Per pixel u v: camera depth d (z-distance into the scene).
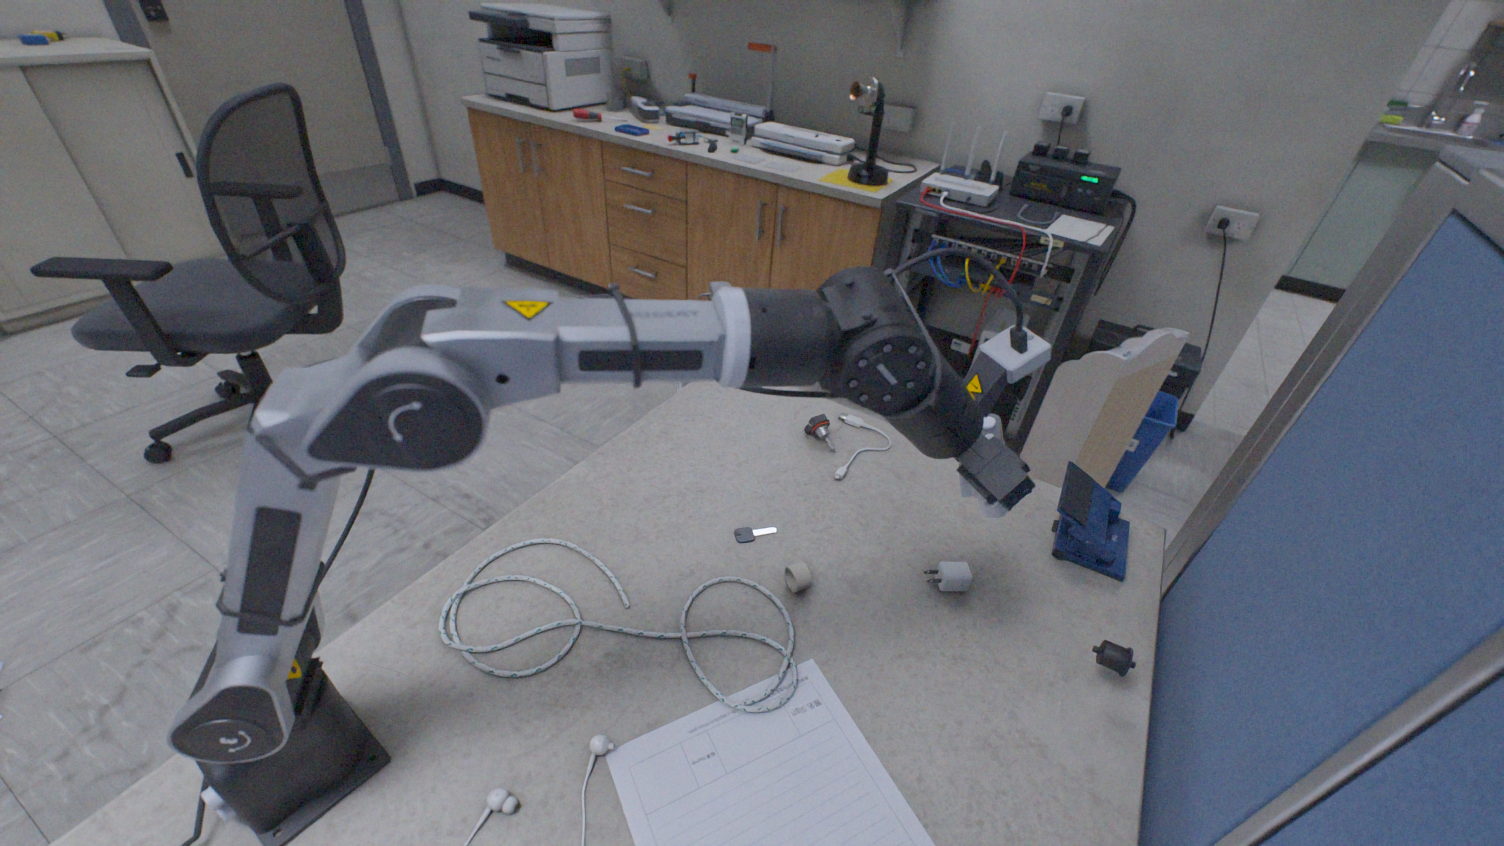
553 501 0.762
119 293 1.385
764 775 0.524
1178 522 1.938
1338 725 0.377
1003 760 0.550
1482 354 0.390
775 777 0.523
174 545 1.574
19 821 1.083
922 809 0.513
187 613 1.426
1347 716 0.373
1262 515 0.612
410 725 0.535
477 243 3.257
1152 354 1.555
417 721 0.538
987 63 2.085
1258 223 1.932
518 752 0.524
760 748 0.542
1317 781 0.372
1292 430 0.626
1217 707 0.537
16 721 1.212
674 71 2.678
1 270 2.176
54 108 2.156
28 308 2.262
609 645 0.611
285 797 0.460
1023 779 0.539
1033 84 2.049
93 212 2.318
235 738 0.397
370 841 0.465
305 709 0.432
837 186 1.959
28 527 1.584
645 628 0.629
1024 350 0.443
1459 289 0.444
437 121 3.586
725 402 0.960
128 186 2.386
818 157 2.170
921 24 2.126
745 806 0.504
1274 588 0.526
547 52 2.369
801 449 0.882
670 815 0.494
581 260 2.724
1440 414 0.406
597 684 0.578
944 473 0.864
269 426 0.298
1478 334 0.402
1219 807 0.468
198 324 1.551
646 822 0.489
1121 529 0.787
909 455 0.890
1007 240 1.978
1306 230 1.882
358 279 2.824
